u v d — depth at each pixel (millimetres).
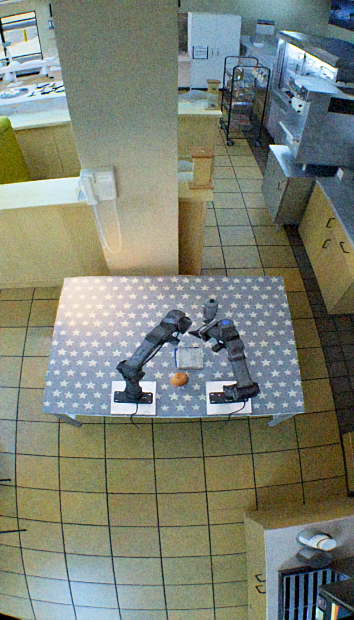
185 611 1469
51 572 1664
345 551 1160
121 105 1373
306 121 2378
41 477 2175
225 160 4381
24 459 2253
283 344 2086
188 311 2222
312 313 3020
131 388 1689
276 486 2153
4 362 2730
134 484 2177
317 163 2788
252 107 3980
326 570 1081
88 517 2000
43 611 1380
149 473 2232
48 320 2973
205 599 1550
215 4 5419
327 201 2693
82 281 2357
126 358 2035
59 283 3141
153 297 2283
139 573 1711
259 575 1328
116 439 2385
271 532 1270
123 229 2177
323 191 2689
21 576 1603
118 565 1751
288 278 3240
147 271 2609
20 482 2136
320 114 2304
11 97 4126
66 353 2048
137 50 1103
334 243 2668
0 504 2004
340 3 4706
